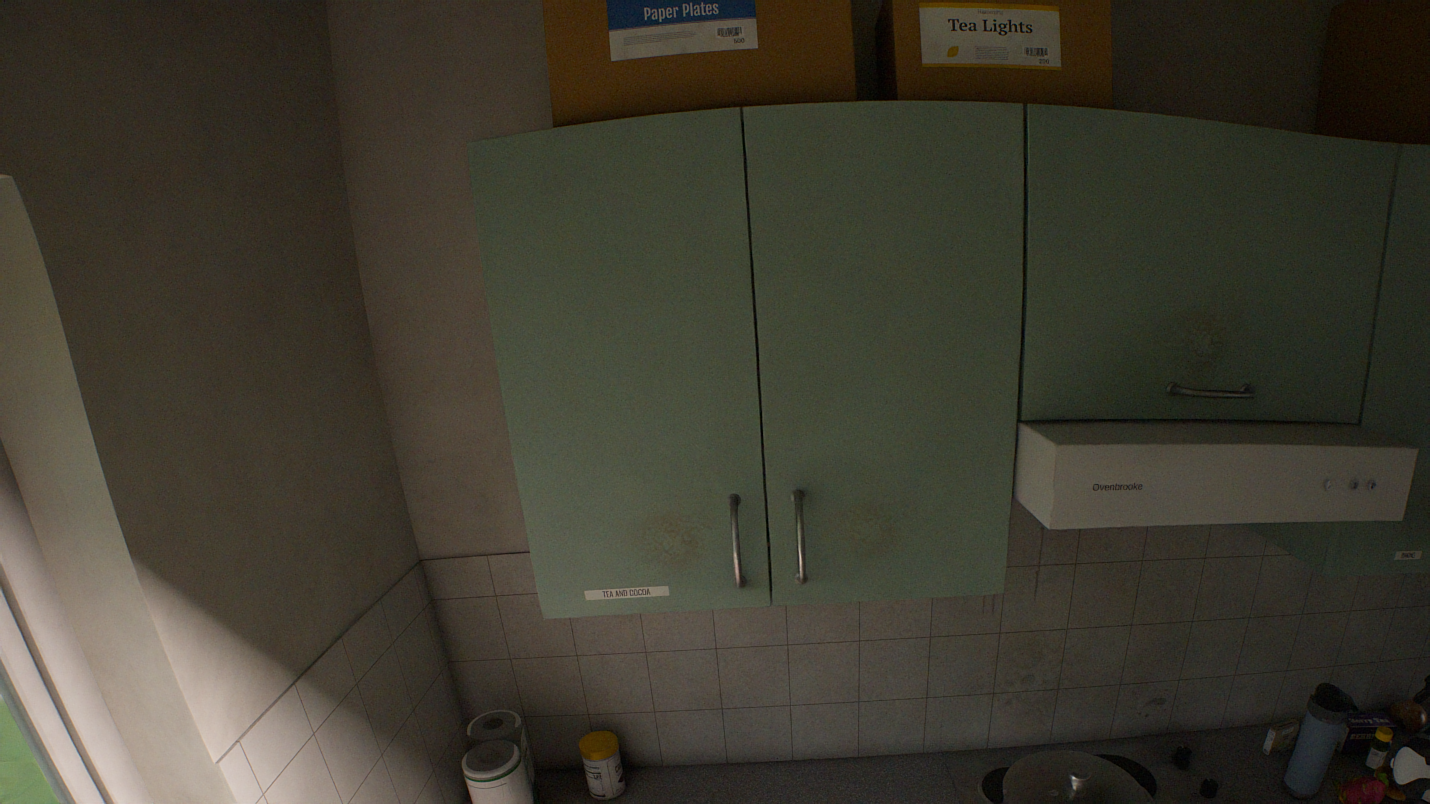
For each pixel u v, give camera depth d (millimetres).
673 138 833
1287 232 844
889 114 815
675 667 1540
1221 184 825
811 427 996
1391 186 806
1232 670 1526
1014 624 1483
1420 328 885
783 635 1503
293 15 896
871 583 1098
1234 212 840
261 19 826
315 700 1048
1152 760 1515
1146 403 966
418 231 1168
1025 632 1491
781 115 819
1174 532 1386
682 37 795
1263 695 1556
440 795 1456
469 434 1334
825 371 962
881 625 1489
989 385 964
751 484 1034
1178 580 1432
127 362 675
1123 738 1607
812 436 1002
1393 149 778
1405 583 1419
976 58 811
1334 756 1446
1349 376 928
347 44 1012
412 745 1354
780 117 820
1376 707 1572
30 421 621
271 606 962
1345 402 946
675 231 885
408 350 1262
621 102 831
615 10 776
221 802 847
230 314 856
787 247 892
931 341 941
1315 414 957
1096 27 771
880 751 1628
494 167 846
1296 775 1333
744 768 1629
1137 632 1487
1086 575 1432
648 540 1073
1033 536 1398
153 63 654
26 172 526
